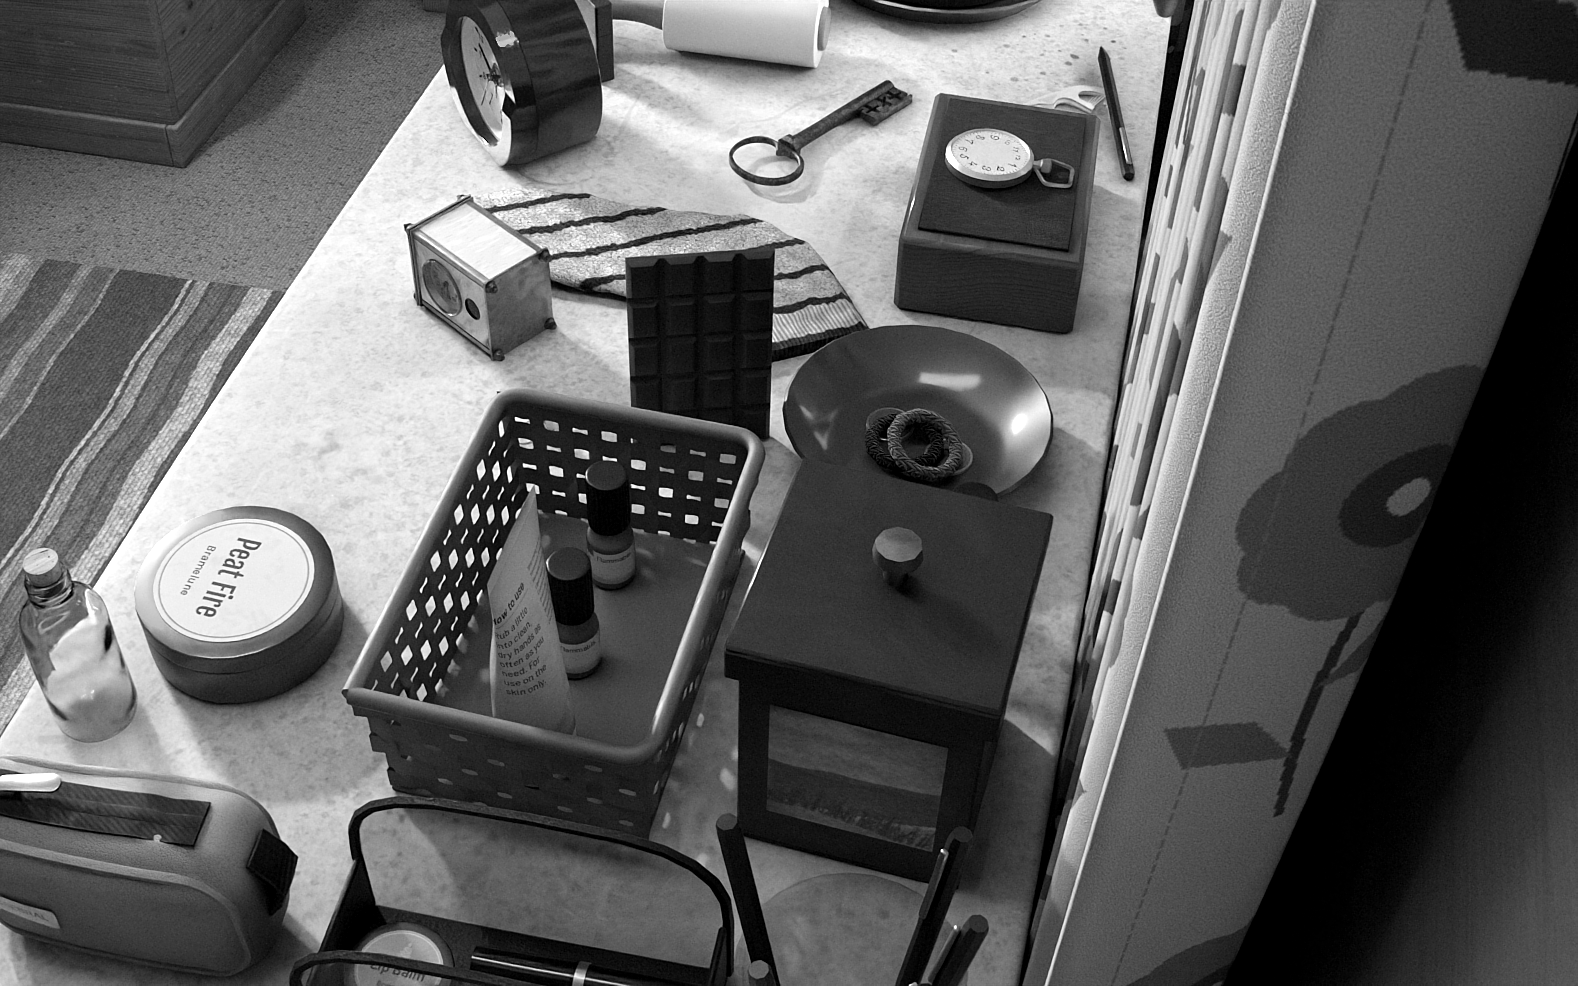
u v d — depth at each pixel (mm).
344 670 820
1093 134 1054
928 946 621
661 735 709
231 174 2689
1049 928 653
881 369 957
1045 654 841
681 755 794
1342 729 750
